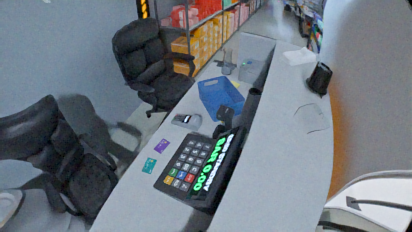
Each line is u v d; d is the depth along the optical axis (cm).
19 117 57.9
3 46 62.9
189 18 181.4
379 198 53.8
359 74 46.0
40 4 67.8
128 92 194.5
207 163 69.6
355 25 51.5
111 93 169.7
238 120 102.9
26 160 68.0
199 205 54.6
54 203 64.5
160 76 176.2
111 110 177.1
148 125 199.7
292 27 457.9
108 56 148.6
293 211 39.1
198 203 53.7
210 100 113.8
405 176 27.6
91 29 114.0
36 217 59.8
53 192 69.1
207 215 67.4
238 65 136.9
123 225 61.6
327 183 42.8
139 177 79.3
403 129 28.1
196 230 62.7
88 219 97.4
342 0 66.1
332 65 93.6
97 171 105.3
